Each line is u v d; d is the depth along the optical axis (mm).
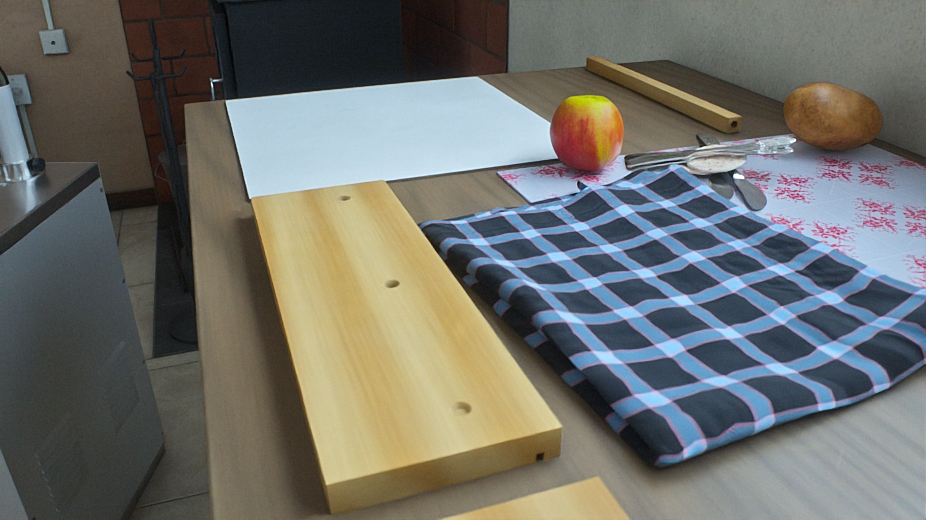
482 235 553
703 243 534
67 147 2410
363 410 357
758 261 509
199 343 443
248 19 1748
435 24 2200
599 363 396
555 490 310
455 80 999
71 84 2333
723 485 335
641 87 939
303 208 576
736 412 353
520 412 355
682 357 410
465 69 2008
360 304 446
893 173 685
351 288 464
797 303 458
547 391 399
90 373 1176
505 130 800
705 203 596
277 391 400
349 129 807
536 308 438
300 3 1772
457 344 408
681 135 793
